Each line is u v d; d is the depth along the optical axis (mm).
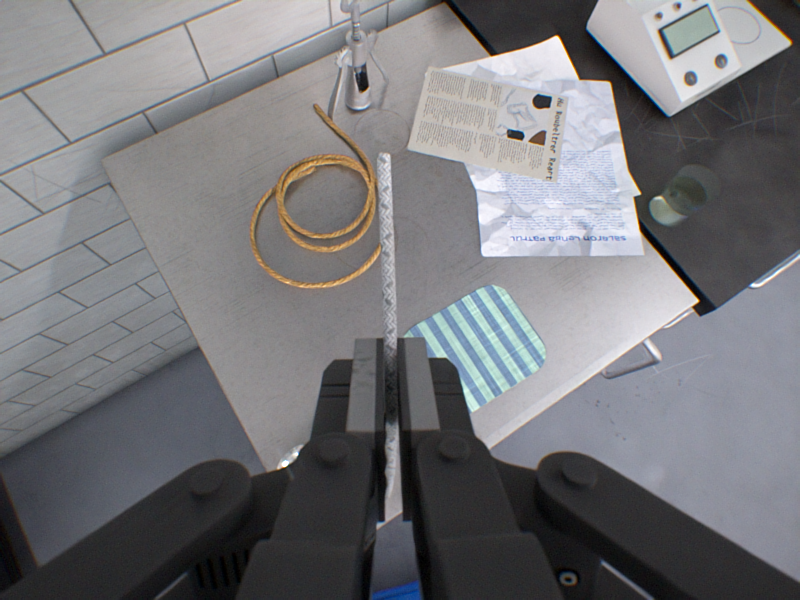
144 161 656
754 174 699
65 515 1323
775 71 760
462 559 57
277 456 549
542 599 52
